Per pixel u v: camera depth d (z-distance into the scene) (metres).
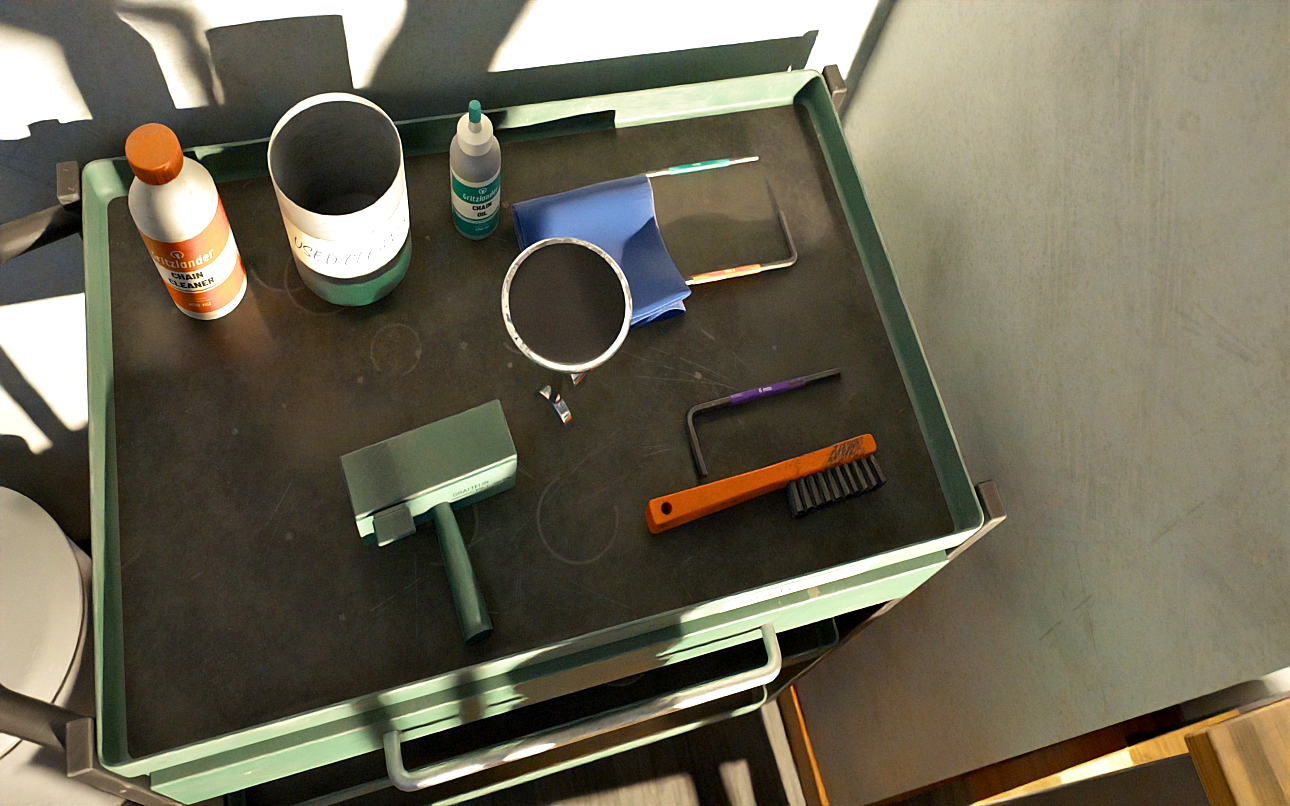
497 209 0.813
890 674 1.161
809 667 1.186
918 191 0.946
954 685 1.019
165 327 0.753
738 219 0.881
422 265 0.810
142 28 0.724
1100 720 0.798
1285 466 0.593
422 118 0.826
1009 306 0.834
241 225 0.797
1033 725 0.891
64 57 0.725
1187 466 0.669
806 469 0.772
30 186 0.820
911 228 0.969
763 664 1.052
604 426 0.780
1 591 1.001
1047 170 0.762
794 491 0.765
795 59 0.968
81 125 0.782
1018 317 0.825
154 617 0.670
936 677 1.054
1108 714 0.787
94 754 0.602
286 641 0.678
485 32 0.823
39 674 0.990
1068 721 0.840
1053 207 0.762
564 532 0.741
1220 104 0.600
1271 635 0.622
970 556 0.952
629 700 1.058
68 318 0.978
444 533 0.697
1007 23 0.782
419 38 0.808
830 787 1.404
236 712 0.656
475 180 0.760
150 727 0.644
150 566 0.683
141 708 0.647
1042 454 0.820
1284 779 0.700
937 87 0.890
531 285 0.641
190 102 0.795
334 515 0.718
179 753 0.614
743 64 0.952
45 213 0.745
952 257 0.907
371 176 0.804
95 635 0.628
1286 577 0.604
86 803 1.234
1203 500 0.659
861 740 1.272
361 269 0.745
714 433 0.794
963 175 0.871
